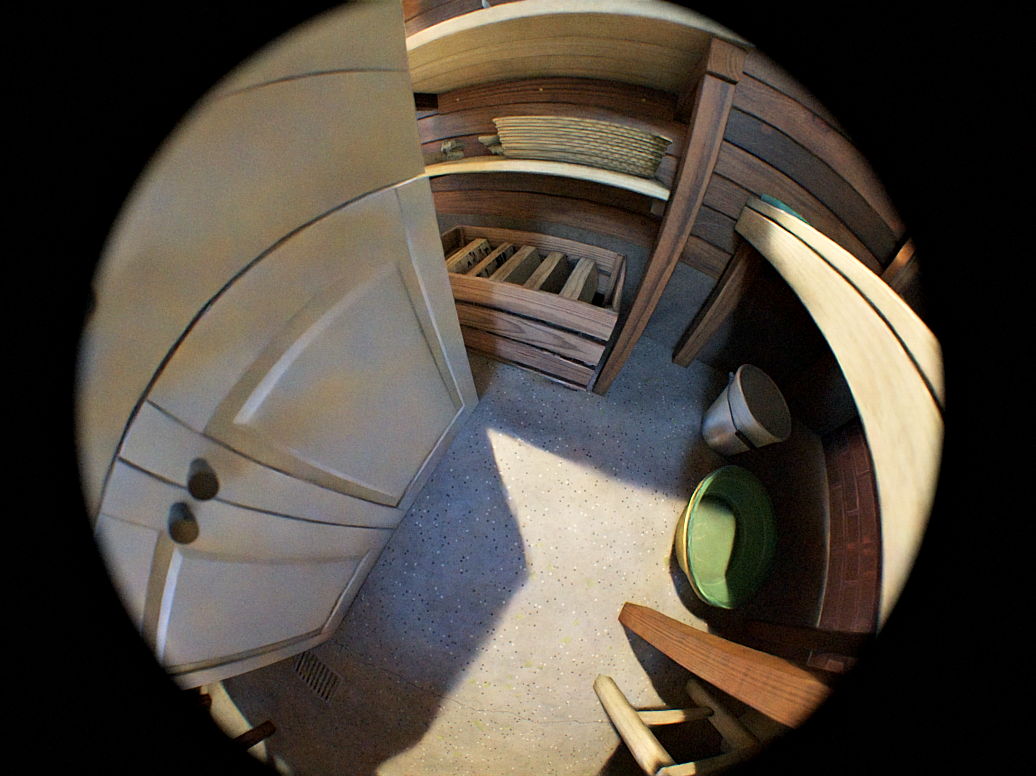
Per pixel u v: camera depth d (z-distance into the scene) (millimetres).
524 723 205
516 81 215
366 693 218
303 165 74
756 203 204
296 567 198
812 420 484
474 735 181
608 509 469
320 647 266
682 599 337
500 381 649
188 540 53
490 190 538
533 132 210
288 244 103
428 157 312
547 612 362
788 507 388
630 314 382
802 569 263
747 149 142
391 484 377
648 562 398
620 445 545
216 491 85
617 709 162
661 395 617
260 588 136
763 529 317
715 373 661
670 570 380
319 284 146
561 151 232
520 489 501
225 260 65
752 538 335
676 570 378
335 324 180
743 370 436
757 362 537
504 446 554
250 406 125
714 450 510
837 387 327
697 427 560
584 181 422
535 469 523
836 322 86
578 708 221
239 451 122
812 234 93
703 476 486
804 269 126
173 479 56
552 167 233
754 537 331
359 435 268
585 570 404
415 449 413
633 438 553
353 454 267
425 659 297
